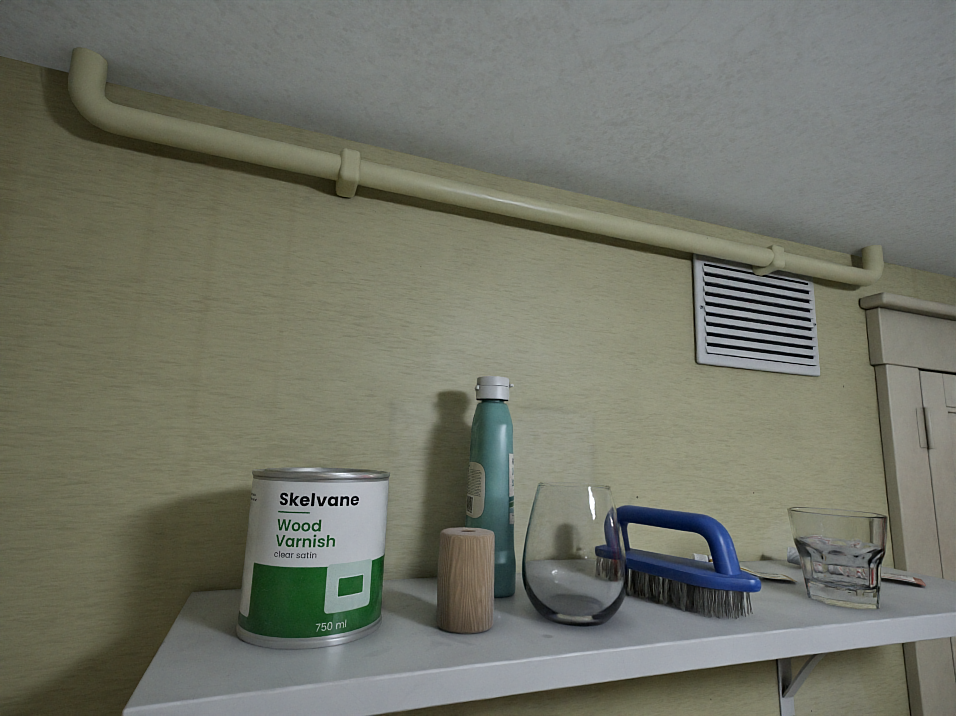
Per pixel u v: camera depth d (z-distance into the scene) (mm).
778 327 799
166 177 534
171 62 496
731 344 758
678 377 730
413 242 619
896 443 840
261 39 464
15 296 476
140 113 493
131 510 483
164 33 462
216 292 535
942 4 411
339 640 368
